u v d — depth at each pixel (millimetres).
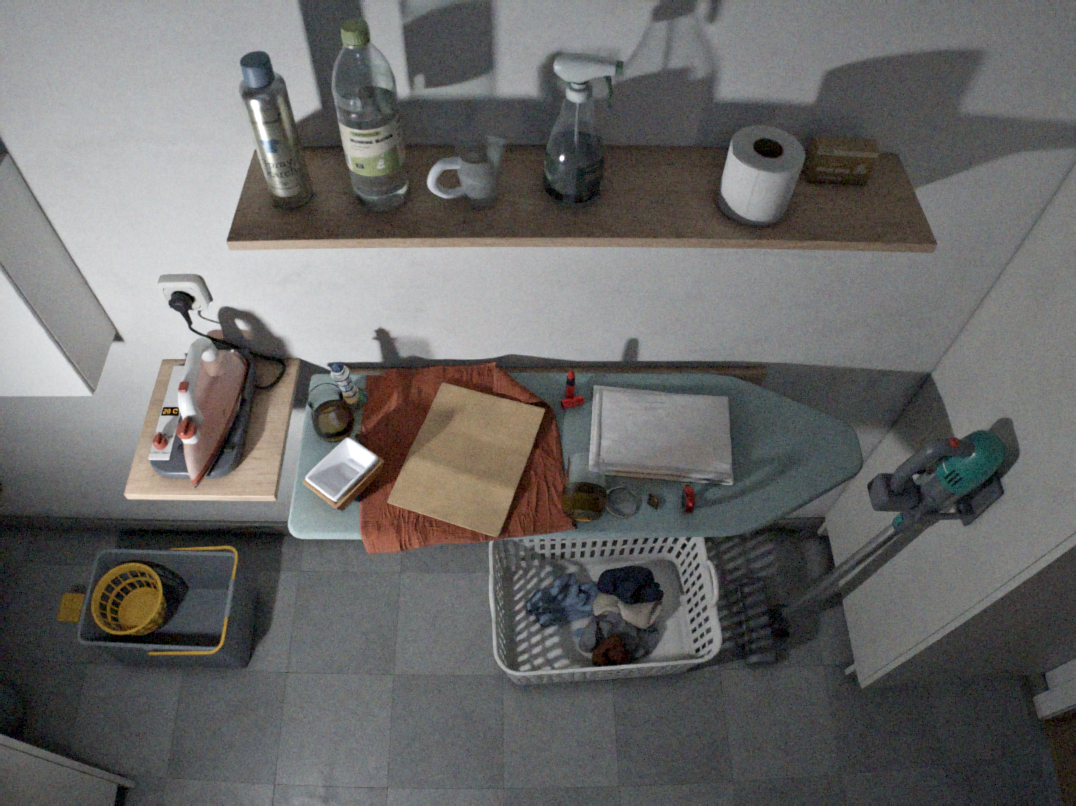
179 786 1917
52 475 2037
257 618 2181
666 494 1448
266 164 1016
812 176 1122
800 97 1097
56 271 1289
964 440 1356
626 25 1003
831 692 2089
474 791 1941
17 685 2037
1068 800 1903
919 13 977
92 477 2046
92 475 2036
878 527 1938
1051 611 1508
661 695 2086
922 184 1232
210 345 1438
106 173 1182
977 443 1351
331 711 2045
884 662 1879
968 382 1529
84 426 1823
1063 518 1225
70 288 1337
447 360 1624
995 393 1433
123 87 1052
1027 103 1090
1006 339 1395
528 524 1410
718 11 985
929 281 1432
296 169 1034
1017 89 1070
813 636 2178
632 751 2003
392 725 2030
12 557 2253
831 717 2050
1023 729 2018
